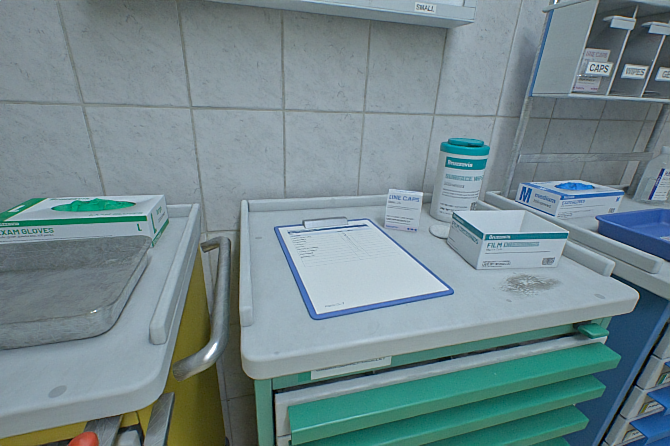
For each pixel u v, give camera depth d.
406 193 0.669
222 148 0.734
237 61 0.676
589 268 0.566
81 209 0.557
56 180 0.669
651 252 0.628
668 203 0.987
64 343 0.354
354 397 0.407
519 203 0.828
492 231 0.650
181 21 0.625
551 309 0.451
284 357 0.353
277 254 0.570
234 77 0.686
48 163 0.654
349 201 0.824
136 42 0.618
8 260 0.473
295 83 0.723
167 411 0.340
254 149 0.754
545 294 0.485
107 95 0.637
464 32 0.783
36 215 0.528
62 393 0.297
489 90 0.861
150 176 0.715
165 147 0.701
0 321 0.319
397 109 0.812
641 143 1.094
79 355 0.339
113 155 0.680
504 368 0.462
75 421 0.301
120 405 0.308
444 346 0.419
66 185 0.678
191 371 0.393
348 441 0.419
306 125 0.766
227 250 0.651
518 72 0.864
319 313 0.414
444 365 0.452
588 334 0.488
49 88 0.609
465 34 0.786
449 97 0.838
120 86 0.637
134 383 0.310
